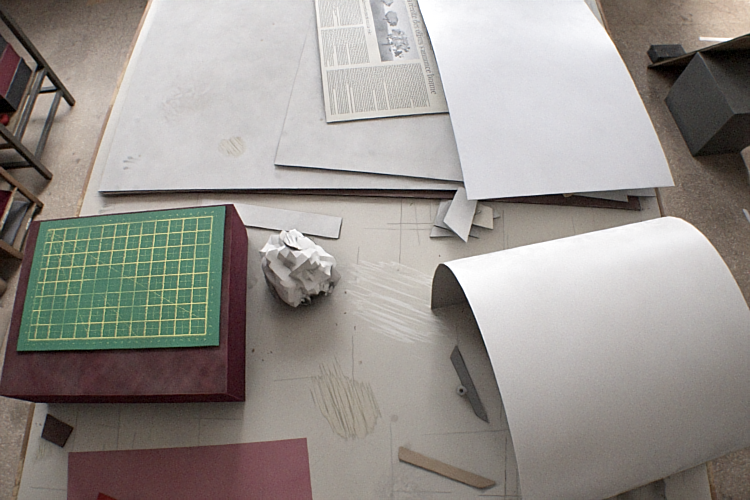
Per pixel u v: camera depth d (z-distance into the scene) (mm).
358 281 905
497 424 803
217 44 1132
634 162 937
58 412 804
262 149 1005
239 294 828
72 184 2043
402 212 960
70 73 2316
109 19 2474
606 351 614
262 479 768
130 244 791
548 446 586
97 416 803
